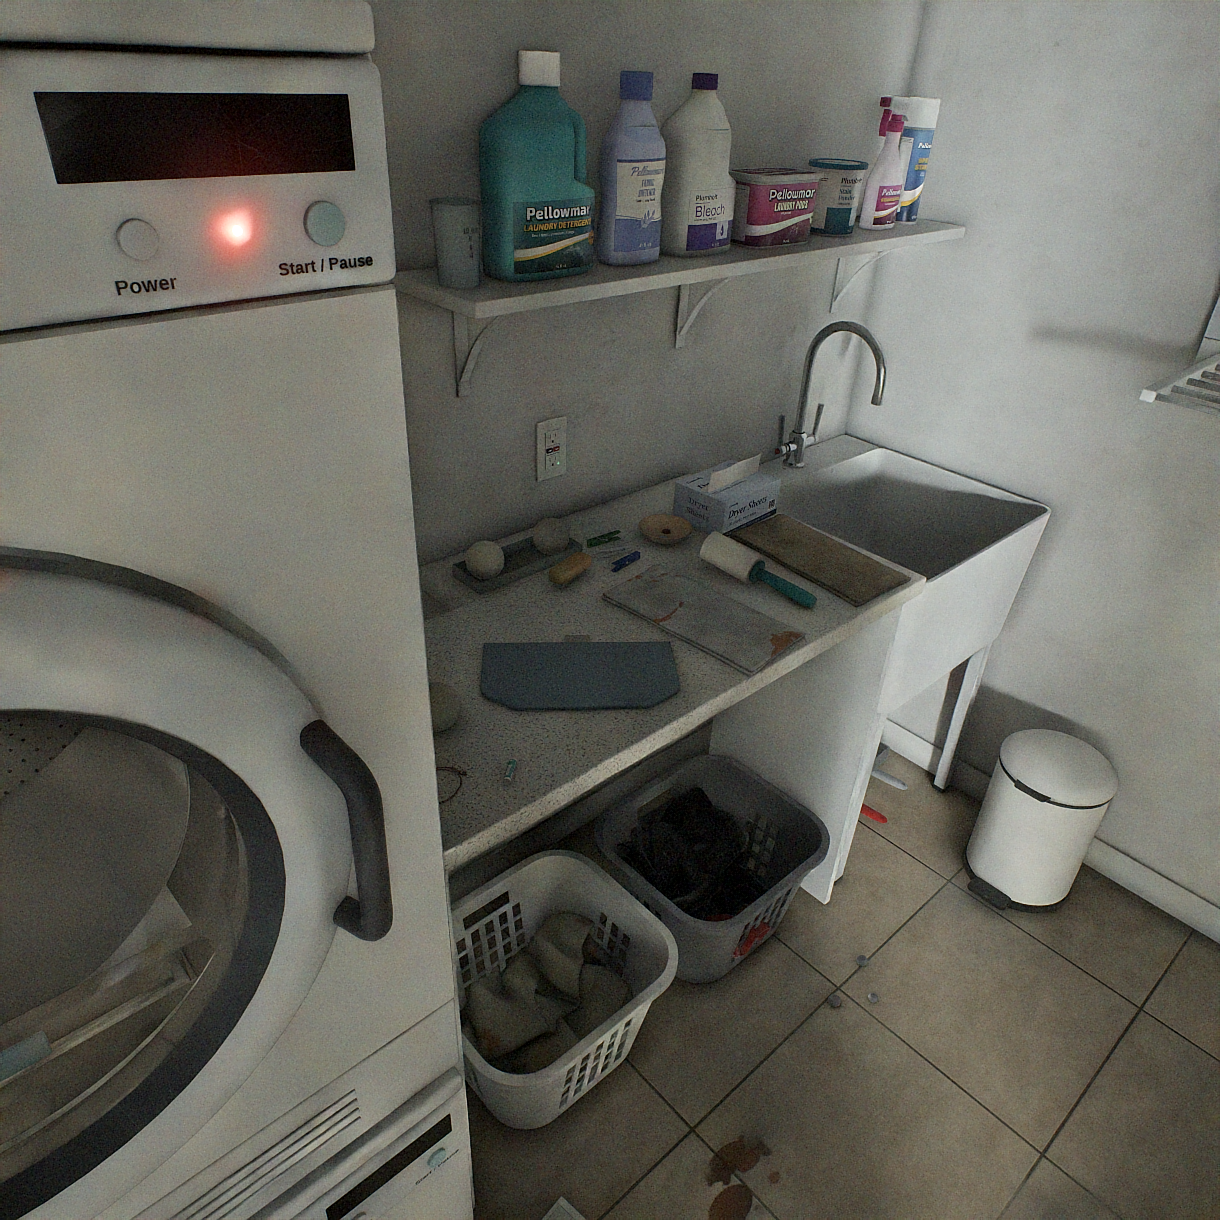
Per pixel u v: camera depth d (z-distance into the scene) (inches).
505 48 51.49
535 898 74.33
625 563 64.06
